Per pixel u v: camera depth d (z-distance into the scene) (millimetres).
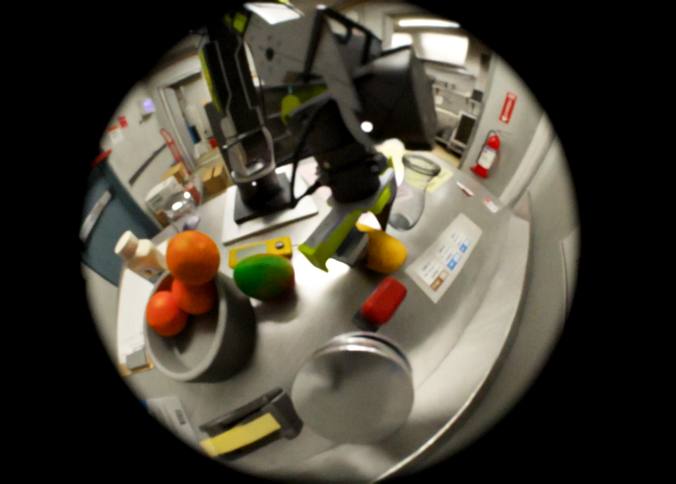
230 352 138
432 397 101
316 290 235
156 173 1452
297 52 58
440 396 94
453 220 316
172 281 183
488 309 157
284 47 58
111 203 607
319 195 369
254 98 184
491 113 715
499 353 78
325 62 58
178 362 128
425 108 64
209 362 110
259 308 217
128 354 109
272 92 1486
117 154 596
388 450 60
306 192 128
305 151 1744
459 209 339
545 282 82
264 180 288
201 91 3049
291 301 225
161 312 128
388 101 61
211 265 146
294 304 222
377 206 154
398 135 79
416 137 75
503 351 78
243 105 182
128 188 812
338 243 155
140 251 143
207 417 102
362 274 249
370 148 131
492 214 331
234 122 187
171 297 152
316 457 82
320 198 363
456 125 2217
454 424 51
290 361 173
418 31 1150
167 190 1200
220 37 80
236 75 142
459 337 172
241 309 180
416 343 179
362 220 318
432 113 76
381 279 242
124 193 759
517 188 738
